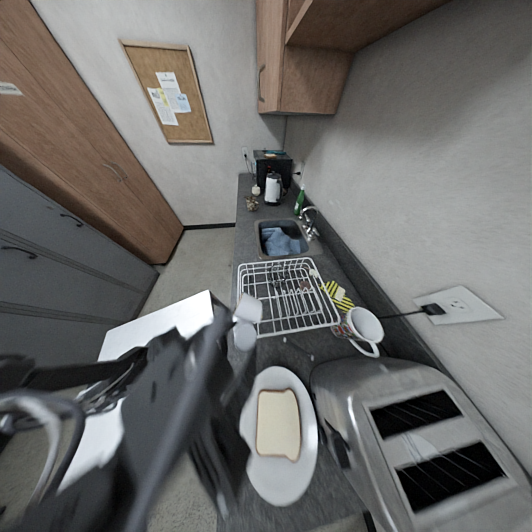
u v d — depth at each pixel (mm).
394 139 368
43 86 731
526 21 185
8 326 592
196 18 813
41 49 732
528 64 188
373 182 441
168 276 1538
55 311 734
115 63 894
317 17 308
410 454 177
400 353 390
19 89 649
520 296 212
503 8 200
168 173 1470
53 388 237
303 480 247
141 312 1256
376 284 455
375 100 410
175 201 1744
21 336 623
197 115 1135
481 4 218
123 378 331
